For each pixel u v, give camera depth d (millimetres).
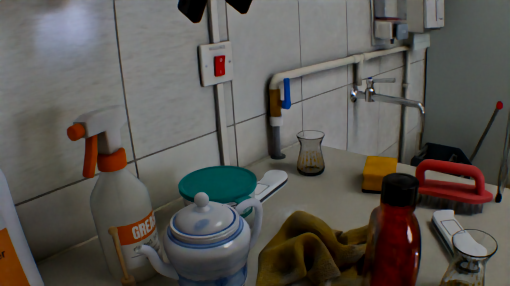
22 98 483
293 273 489
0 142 468
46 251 546
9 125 475
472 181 712
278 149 912
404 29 1195
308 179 793
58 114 531
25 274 385
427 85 1759
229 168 664
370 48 1239
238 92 811
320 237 506
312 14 958
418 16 1316
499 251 485
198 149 759
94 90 570
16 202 499
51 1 484
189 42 691
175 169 725
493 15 1418
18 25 455
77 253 567
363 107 1269
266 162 895
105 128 444
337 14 1048
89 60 553
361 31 1172
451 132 1735
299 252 496
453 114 1702
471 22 1504
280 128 943
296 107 977
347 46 1121
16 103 478
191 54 701
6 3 434
